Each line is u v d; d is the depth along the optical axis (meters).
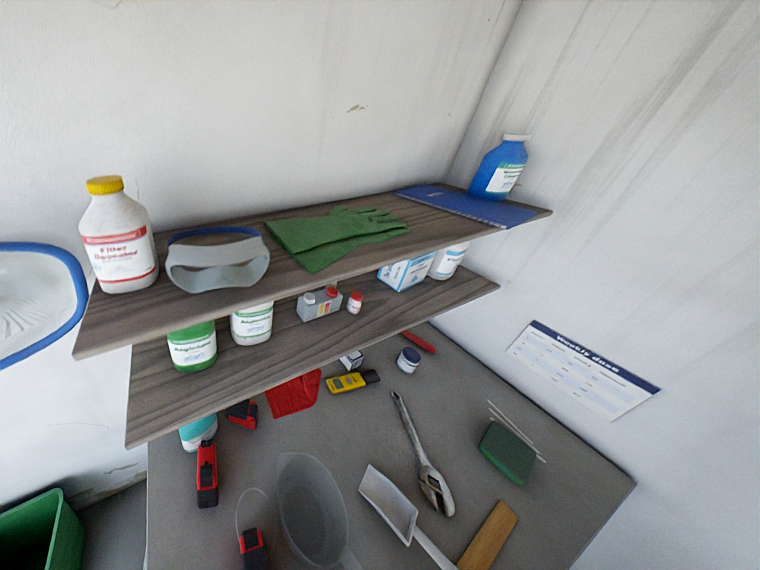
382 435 0.546
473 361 0.697
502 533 0.416
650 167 0.412
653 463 0.456
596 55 0.443
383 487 0.470
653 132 0.404
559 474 0.483
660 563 0.466
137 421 0.357
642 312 0.441
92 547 0.747
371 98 0.491
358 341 0.470
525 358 0.604
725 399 0.384
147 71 0.338
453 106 0.585
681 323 0.408
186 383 0.405
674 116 0.386
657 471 0.453
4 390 0.492
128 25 0.309
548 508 0.443
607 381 0.489
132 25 0.311
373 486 0.472
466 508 0.445
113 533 0.771
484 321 0.677
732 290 0.366
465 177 0.665
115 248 0.268
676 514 0.442
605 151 0.451
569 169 0.494
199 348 0.392
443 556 0.385
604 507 0.443
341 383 0.635
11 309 0.421
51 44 0.292
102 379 0.577
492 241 0.631
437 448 0.523
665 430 0.438
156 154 0.392
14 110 0.307
